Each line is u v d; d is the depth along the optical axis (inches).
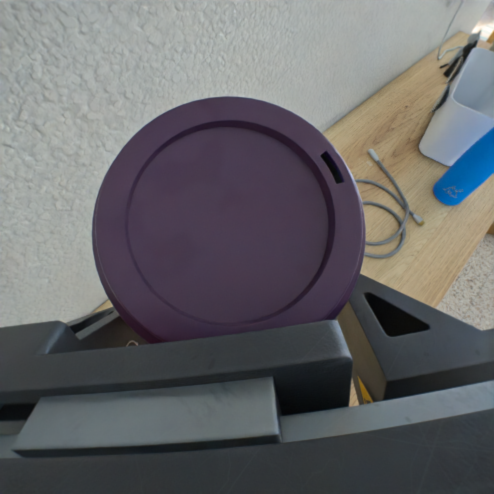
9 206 10.03
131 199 2.75
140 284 2.58
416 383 2.22
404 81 30.67
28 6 6.72
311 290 2.70
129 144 2.77
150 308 2.56
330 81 21.24
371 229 21.53
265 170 2.99
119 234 2.64
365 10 17.82
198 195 2.85
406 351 2.37
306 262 2.89
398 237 21.14
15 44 7.07
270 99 17.50
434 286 19.22
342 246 2.79
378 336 2.58
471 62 24.62
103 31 8.44
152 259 2.69
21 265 12.19
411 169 24.33
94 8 7.82
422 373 2.16
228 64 13.15
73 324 2.84
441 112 21.31
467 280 53.01
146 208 2.76
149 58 10.20
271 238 2.88
